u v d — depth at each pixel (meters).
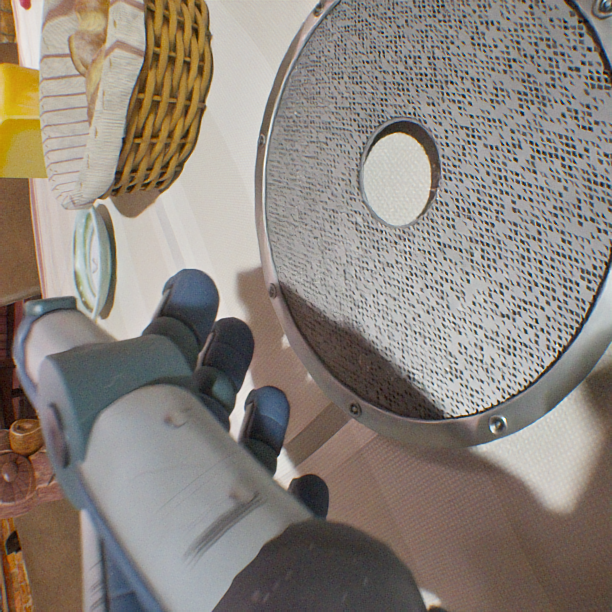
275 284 0.179
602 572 0.099
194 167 0.238
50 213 0.546
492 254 0.111
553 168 0.096
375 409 0.146
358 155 0.139
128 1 0.163
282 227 0.174
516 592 0.118
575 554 0.104
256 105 0.195
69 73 0.303
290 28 0.175
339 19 0.144
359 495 0.167
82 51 0.254
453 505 0.136
